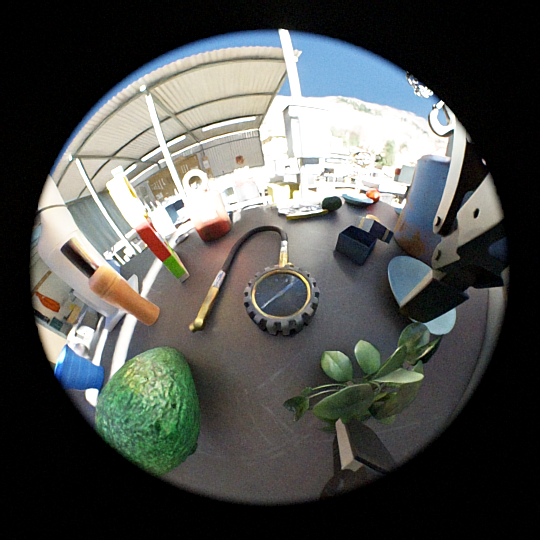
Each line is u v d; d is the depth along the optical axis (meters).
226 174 3.016
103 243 1.435
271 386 0.074
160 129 0.543
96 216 1.161
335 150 2.824
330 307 0.116
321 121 0.583
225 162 2.743
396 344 0.069
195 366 0.088
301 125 0.613
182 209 3.238
